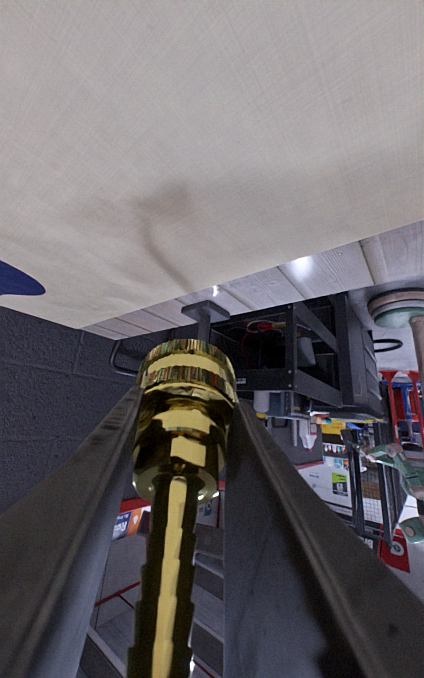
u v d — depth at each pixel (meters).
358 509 3.889
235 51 0.126
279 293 0.358
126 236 0.267
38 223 0.260
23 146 0.183
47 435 0.773
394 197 0.196
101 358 0.937
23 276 0.372
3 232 0.278
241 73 0.134
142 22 0.120
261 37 0.121
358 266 0.284
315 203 0.208
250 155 0.175
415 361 3.601
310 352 1.669
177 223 0.243
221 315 0.420
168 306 0.434
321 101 0.143
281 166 0.180
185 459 0.054
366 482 4.698
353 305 2.159
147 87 0.143
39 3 0.117
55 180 0.208
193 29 0.120
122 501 0.919
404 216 0.213
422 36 0.116
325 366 1.666
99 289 0.392
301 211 0.217
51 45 0.130
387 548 6.685
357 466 4.064
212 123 0.158
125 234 0.264
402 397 4.621
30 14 0.120
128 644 5.743
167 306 0.434
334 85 0.136
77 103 0.154
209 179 0.195
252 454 0.051
